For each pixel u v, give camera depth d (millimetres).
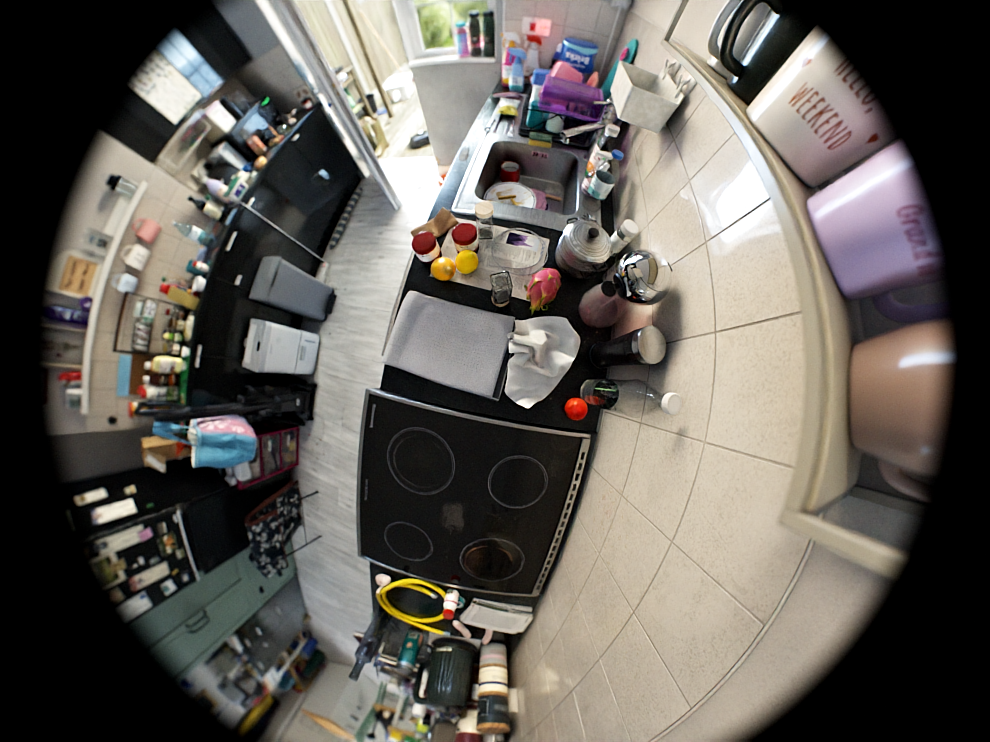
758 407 137
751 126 53
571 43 369
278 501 1047
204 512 485
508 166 708
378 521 475
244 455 608
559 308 547
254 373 1015
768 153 50
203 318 599
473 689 297
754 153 57
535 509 483
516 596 462
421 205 1569
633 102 237
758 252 141
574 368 532
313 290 1262
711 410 204
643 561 217
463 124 1070
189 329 522
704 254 235
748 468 129
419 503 483
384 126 1726
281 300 997
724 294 201
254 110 454
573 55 415
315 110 730
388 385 527
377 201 1583
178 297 453
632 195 464
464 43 507
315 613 1141
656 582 173
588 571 332
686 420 245
